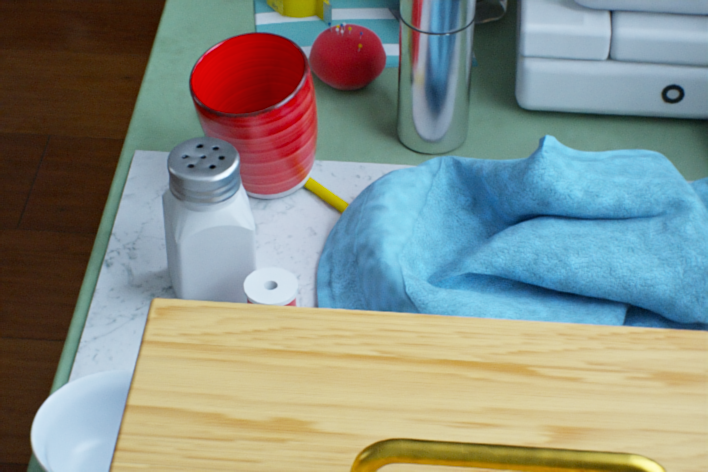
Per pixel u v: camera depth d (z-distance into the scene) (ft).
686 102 3.736
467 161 3.488
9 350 6.725
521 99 3.774
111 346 3.269
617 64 3.703
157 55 3.990
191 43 4.026
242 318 2.540
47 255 7.138
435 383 2.444
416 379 2.450
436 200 3.470
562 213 3.295
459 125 3.690
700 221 3.213
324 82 3.888
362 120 3.811
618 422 2.390
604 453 2.195
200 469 2.323
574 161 3.342
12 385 6.585
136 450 2.347
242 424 2.384
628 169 3.348
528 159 3.328
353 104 3.854
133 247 3.479
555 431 2.377
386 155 3.719
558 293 3.274
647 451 2.351
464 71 3.606
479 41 4.038
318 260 3.452
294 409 2.405
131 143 3.746
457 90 3.623
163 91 3.887
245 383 2.442
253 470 2.322
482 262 3.260
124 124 7.799
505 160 3.413
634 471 2.186
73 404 3.010
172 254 3.293
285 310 2.554
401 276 3.222
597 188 3.288
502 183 3.363
